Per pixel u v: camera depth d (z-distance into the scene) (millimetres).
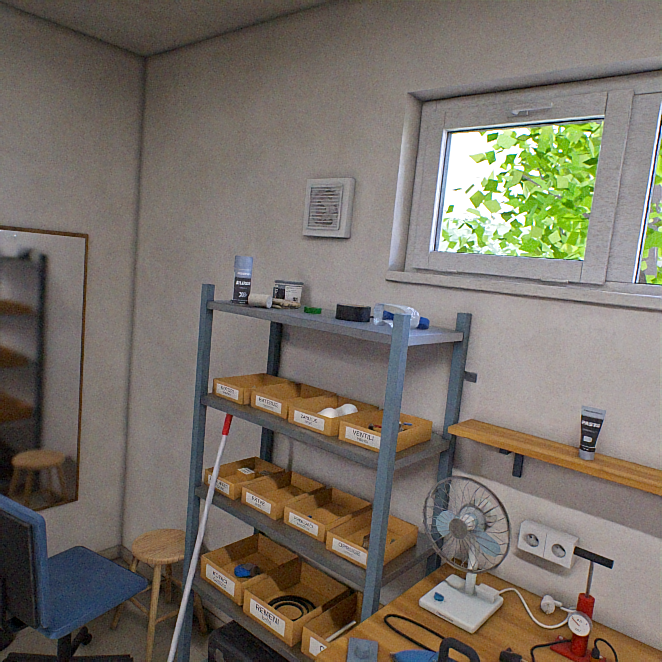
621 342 1525
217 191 2620
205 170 2673
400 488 2010
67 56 2673
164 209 2904
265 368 2448
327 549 1763
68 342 2864
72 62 2694
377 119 2020
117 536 3281
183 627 2207
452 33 1818
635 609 1525
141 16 2439
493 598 1577
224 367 2631
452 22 1817
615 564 1554
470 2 1775
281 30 2316
